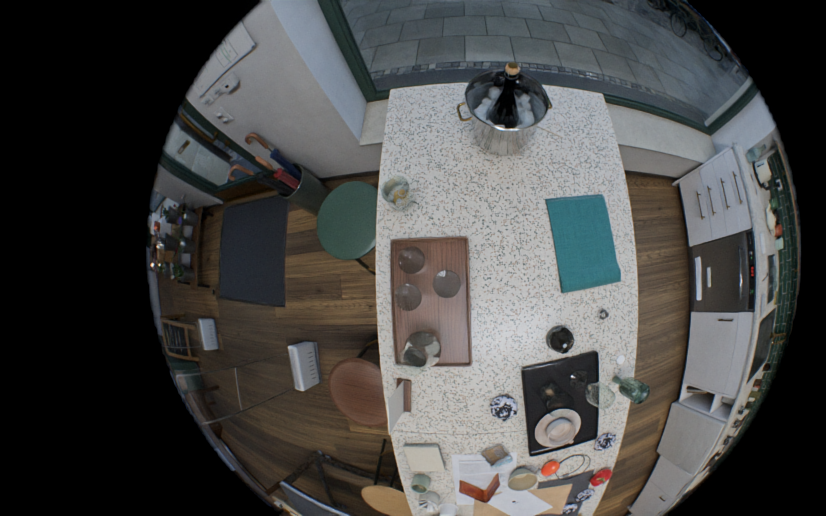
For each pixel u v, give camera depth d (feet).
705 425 3.221
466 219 2.796
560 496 2.329
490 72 2.292
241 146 3.476
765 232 2.834
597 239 2.748
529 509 2.306
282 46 1.719
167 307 5.330
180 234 4.687
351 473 5.008
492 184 2.843
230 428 4.830
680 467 3.228
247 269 5.697
